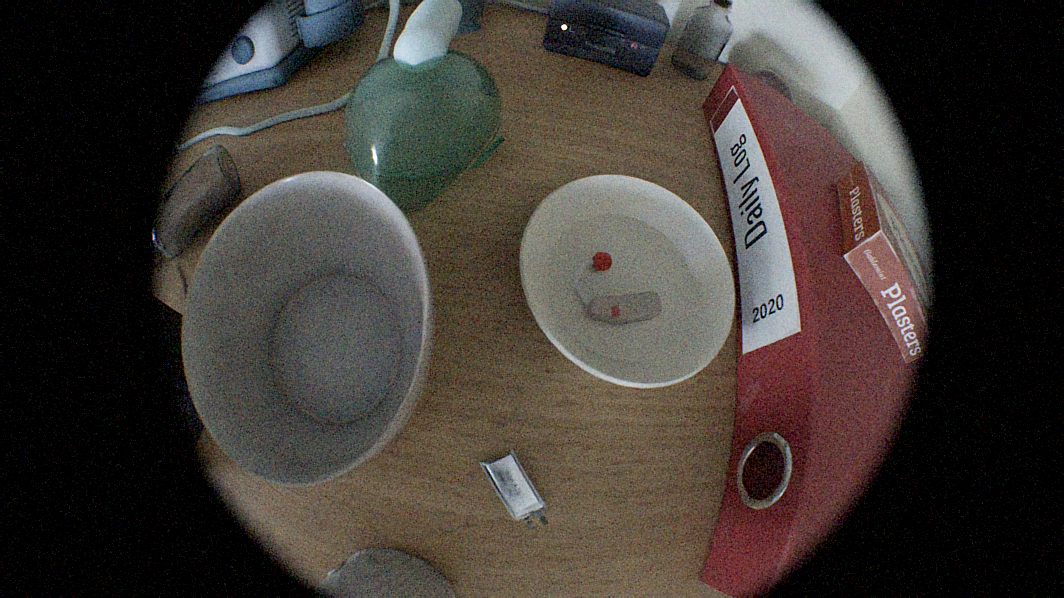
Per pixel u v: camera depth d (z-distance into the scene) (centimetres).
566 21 19.4
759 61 27.3
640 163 18.1
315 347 11.1
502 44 22.0
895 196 19.7
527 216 15.4
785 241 11.8
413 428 11.0
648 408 12.6
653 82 22.6
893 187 19.9
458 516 9.9
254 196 8.5
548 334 11.2
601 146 18.1
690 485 11.4
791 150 14.1
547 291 13.4
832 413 8.1
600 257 13.6
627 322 13.1
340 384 10.8
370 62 19.5
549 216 13.7
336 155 15.4
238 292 9.3
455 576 8.6
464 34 22.3
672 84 23.2
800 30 20.4
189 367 5.8
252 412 7.9
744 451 10.9
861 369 9.3
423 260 8.5
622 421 12.3
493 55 21.0
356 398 10.7
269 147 15.2
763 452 12.0
